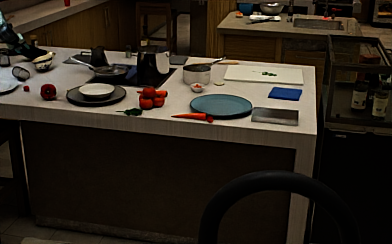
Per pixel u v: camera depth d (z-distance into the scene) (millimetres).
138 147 2660
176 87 2687
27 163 2851
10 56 3216
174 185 2700
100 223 2900
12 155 2970
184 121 2240
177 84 2736
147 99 2348
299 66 3139
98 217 2887
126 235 2923
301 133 2146
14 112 2409
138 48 2916
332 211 675
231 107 2393
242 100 2460
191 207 2730
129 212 2828
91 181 2804
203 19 6543
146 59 2810
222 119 2269
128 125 2305
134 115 2290
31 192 2923
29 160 2841
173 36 6814
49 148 2782
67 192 2867
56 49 3410
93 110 2338
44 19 4567
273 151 2508
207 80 2735
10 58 3171
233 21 4610
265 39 4315
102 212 2867
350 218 679
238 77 2840
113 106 2394
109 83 2717
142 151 2664
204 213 726
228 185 703
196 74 2692
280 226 2658
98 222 2900
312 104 2484
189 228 2783
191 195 2701
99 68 2860
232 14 4958
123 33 6707
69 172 2813
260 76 2869
